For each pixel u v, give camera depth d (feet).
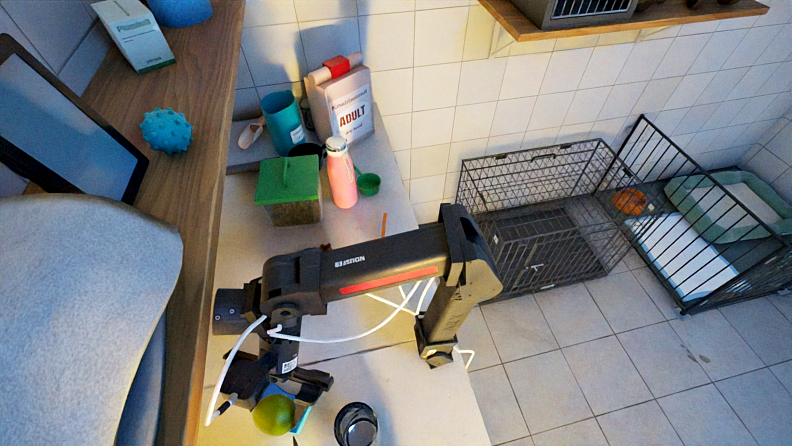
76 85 1.894
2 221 0.831
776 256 4.430
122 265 0.870
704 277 6.221
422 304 2.767
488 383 5.176
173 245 1.052
